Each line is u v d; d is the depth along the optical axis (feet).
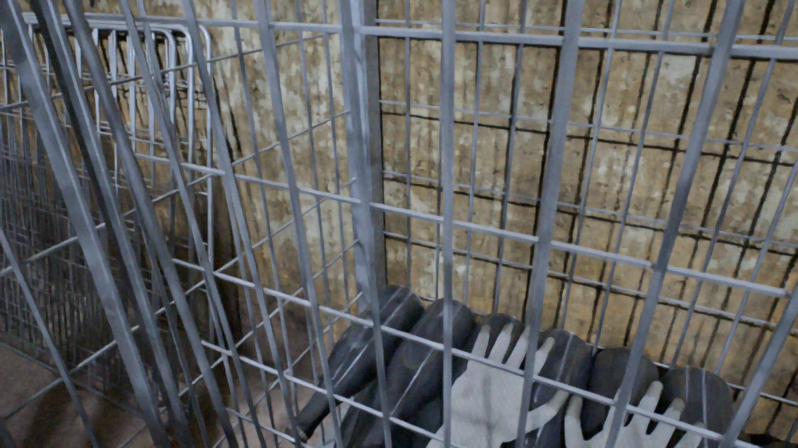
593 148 2.020
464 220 2.614
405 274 2.968
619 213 2.108
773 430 2.354
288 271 3.454
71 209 1.172
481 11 1.989
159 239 1.359
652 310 0.787
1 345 4.225
